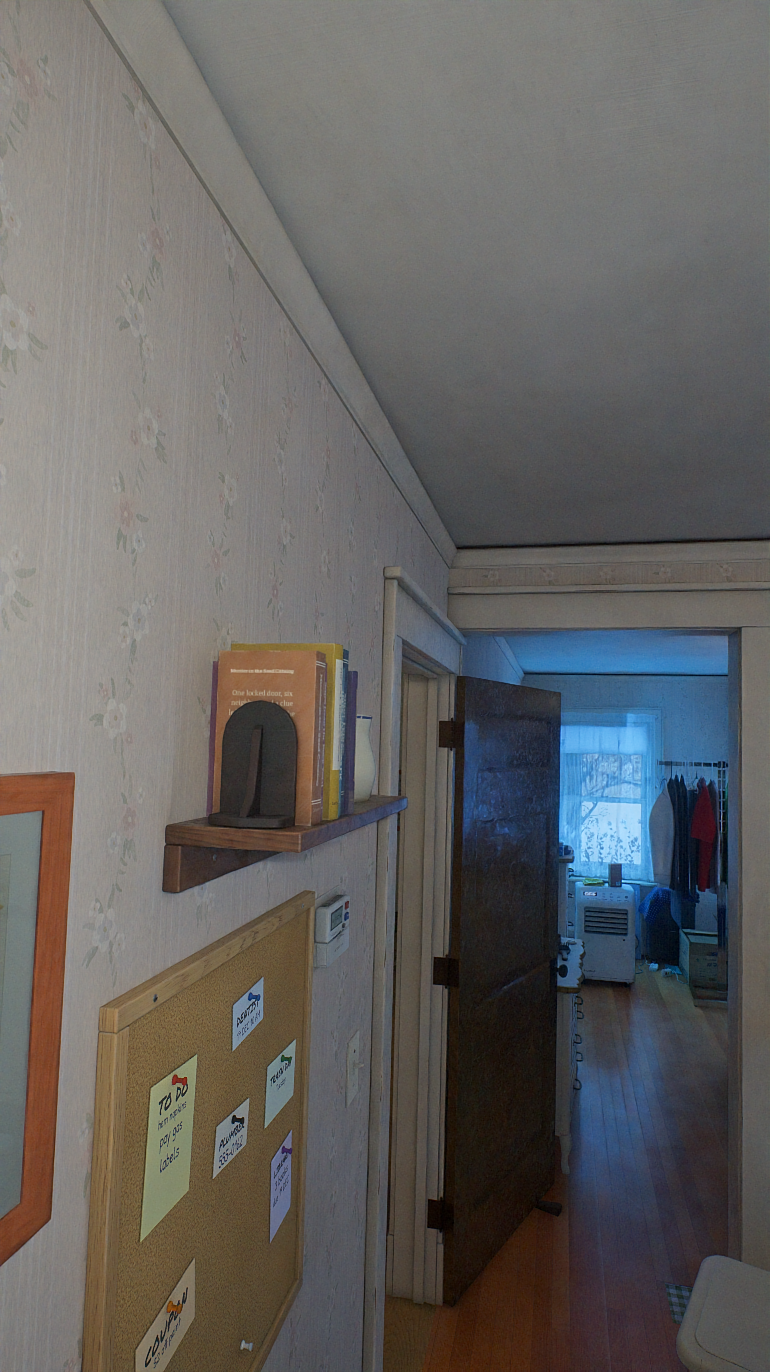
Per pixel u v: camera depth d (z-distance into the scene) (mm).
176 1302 739
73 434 591
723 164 839
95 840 626
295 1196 1079
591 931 5780
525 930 2923
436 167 855
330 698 823
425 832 2540
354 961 1424
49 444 563
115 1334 641
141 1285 680
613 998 5455
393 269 1043
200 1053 786
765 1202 2182
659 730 6715
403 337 1219
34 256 545
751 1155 2199
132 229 667
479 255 1008
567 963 3578
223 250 844
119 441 652
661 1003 5377
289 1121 1051
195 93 725
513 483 1892
